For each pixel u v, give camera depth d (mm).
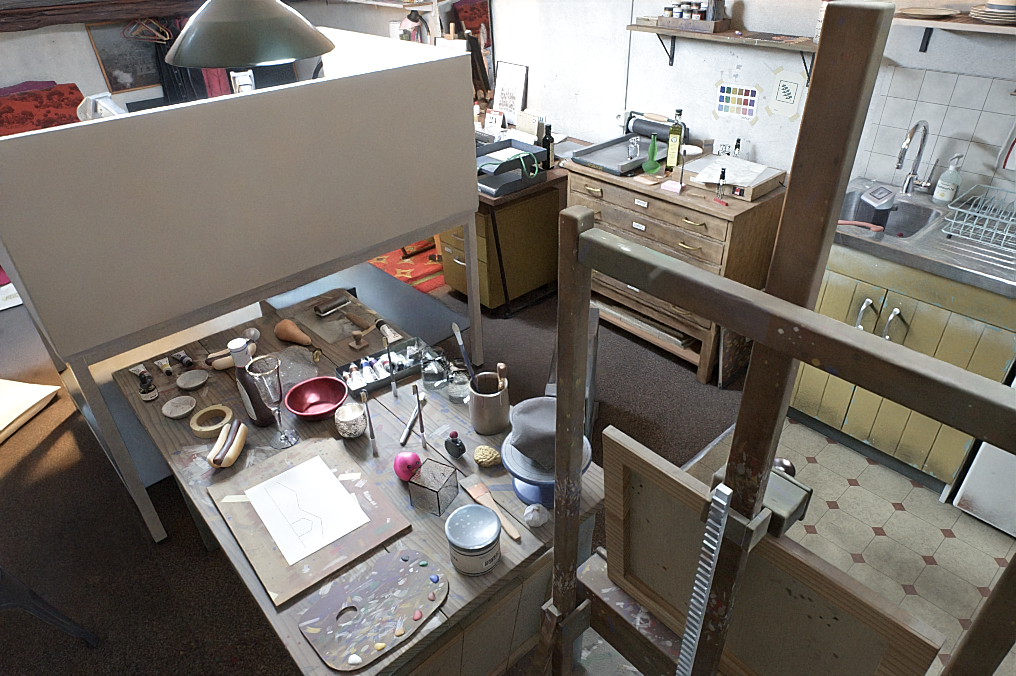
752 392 685
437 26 4329
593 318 2597
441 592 1238
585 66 3540
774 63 2771
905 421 2334
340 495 1446
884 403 2368
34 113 4665
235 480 1494
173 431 1657
